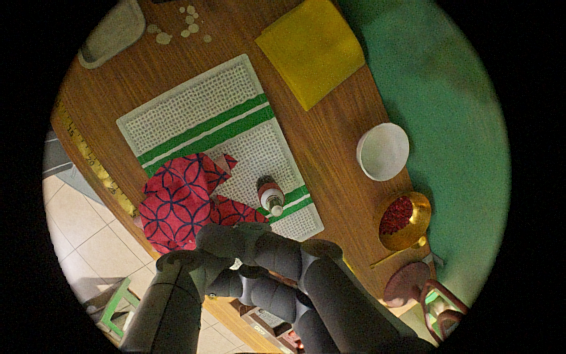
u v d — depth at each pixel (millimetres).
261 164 291
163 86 247
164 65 241
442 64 183
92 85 229
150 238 276
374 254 377
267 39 249
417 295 374
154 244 290
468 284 324
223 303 345
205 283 87
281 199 232
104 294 1190
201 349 1444
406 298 402
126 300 1084
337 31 250
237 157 283
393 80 263
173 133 261
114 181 263
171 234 268
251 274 99
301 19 249
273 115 278
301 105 285
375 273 391
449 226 314
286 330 360
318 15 242
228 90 260
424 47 191
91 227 1073
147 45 231
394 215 337
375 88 297
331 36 255
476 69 150
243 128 275
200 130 266
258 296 92
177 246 301
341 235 352
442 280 425
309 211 324
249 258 94
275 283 93
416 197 323
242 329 369
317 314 75
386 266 392
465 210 261
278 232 324
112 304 967
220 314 350
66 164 684
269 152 289
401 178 345
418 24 180
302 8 243
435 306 671
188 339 50
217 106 262
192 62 247
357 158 291
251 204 304
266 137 283
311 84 267
